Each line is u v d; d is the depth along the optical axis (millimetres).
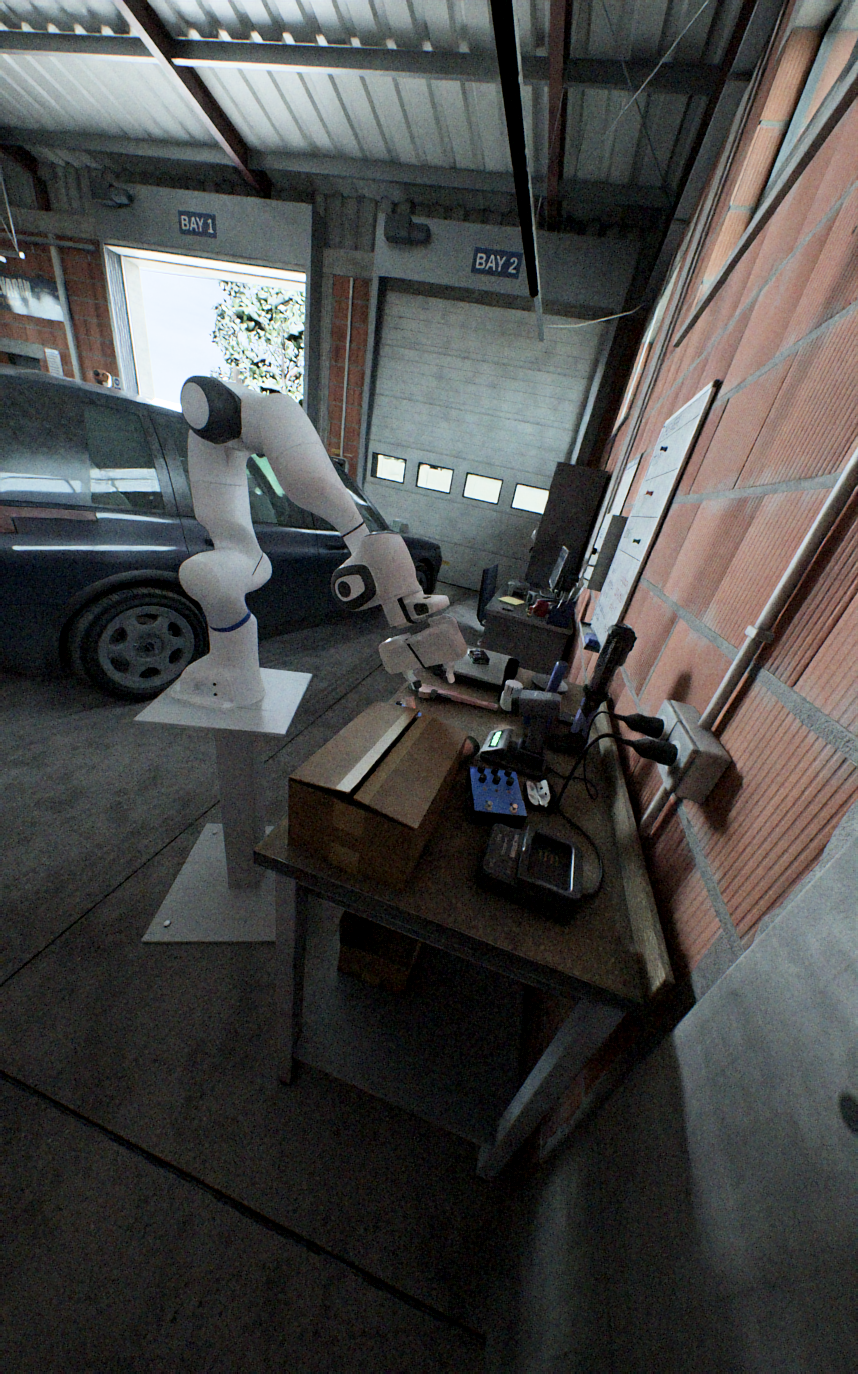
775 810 444
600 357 5066
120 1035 1002
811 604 483
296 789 556
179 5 3612
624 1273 434
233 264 5555
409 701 897
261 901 1356
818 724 418
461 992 1062
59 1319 676
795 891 386
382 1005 1001
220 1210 803
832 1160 272
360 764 587
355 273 5424
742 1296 304
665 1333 361
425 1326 736
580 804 834
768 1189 308
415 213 5132
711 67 3119
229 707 1005
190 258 5664
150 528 1908
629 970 540
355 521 829
